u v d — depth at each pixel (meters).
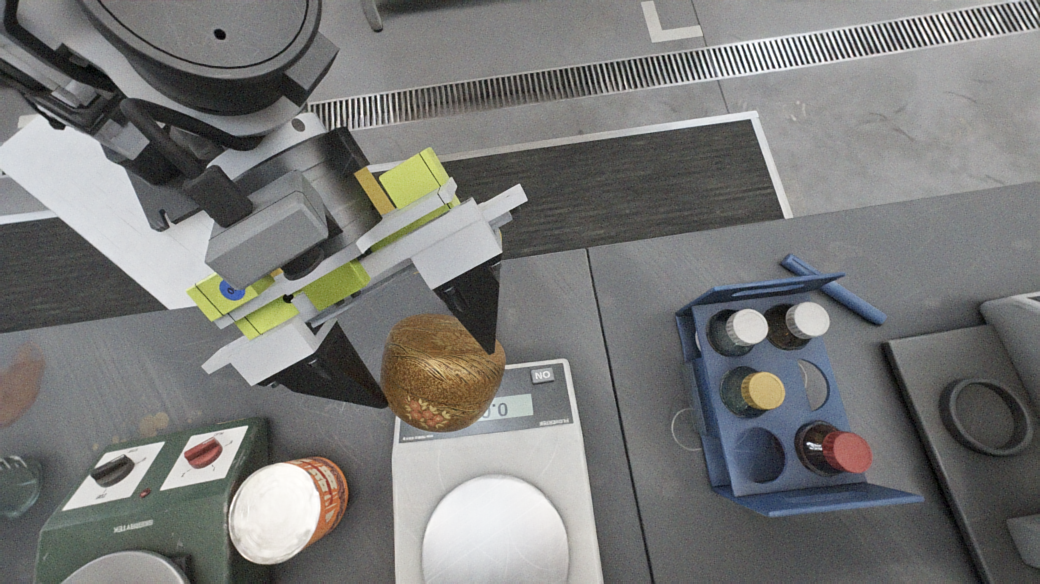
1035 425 0.492
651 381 0.533
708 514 0.491
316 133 0.221
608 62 1.748
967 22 1.761
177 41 0.127
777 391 0.424
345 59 1.782
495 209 0.237
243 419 0.512
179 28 0.127
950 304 0.551
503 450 0.457
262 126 0.180
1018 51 1.715
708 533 0.486
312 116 0.224
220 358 0.255
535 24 1.809
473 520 0.430
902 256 0.570
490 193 1.596
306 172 0.213
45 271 1.549
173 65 0.126
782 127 1.649
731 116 1.664
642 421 0.521
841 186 1.576
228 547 0.425
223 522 0.429
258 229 0.147
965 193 0.592
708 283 0.565
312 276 0.221
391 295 0.571
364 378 0.282
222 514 0.431
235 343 0.264
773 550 0.480
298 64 0.143
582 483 0.447
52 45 0.148
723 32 1.777
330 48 0.148
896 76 1.699
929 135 1.625
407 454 0.458
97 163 0.675
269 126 0.181
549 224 1.556
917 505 0.490
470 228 0.229
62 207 0.655
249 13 0.135
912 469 0.500
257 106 0.173
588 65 1.748
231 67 0.133
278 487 0.438
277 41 0.139
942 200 0.590
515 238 1.544
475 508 0.433
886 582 0.470
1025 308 0.491
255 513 0.432
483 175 1.617
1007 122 1.631
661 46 1.765
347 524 0.497
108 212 0.652
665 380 0.533
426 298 0.568
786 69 1.720
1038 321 0.481
